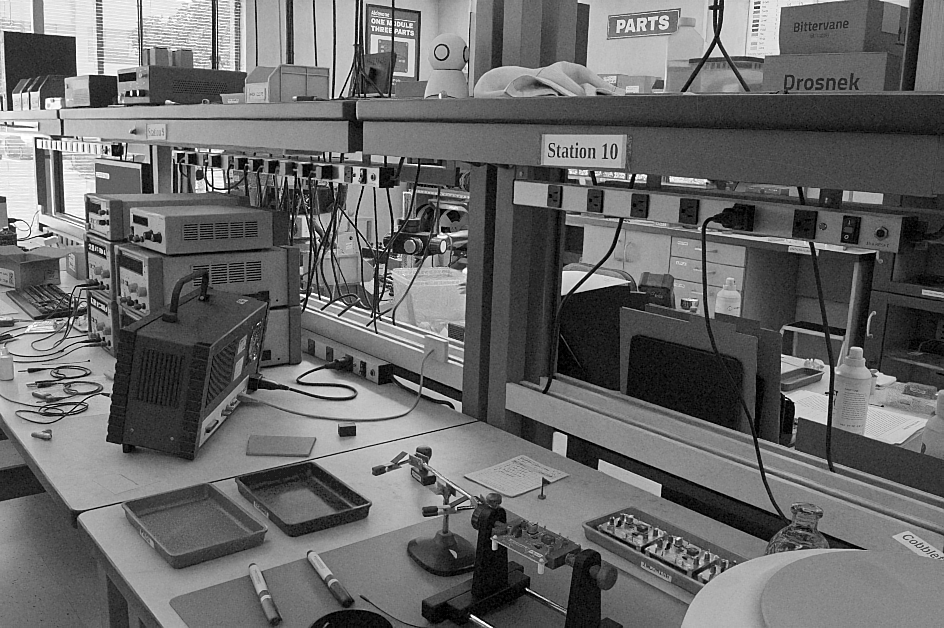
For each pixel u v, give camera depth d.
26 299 2.565
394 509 1.259
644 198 1.249
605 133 0.973
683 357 1.549
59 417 1.588
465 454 1.489
